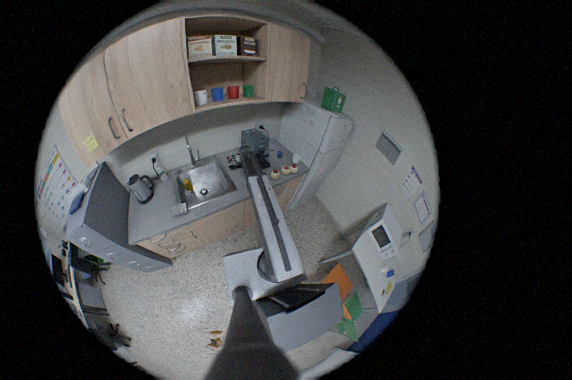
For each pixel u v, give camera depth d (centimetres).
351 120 77.4
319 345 44.7
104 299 67.5
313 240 151.8
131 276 115.3
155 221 80.2
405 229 39.8
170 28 14.8
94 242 43.9
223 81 72.9
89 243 41.0
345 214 139.2
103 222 51.5
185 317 92.9
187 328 82.3
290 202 170.9
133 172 93.4
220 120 101.7
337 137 87.0
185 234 100.8
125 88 29.3
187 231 98.5
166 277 124.8
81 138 26.3
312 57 67.8
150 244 88.1
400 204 50.3
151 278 120.4
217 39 32.9
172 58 30.8
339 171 132.4
